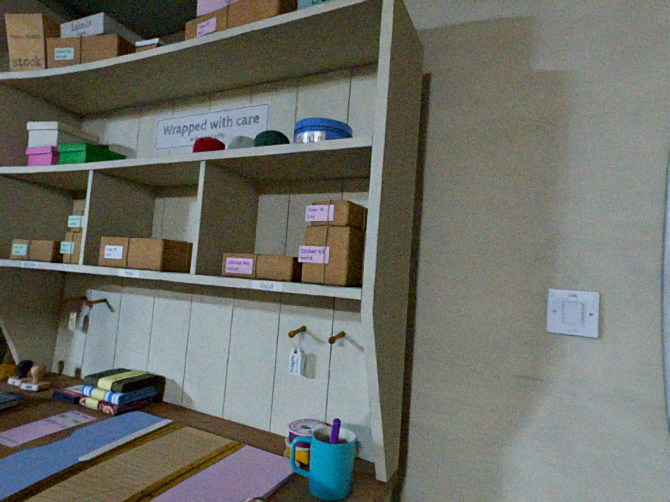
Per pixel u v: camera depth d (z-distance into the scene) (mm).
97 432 831
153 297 1109
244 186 926
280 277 740
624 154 730
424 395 850
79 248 1006
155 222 1132
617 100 743
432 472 830
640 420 691
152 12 1208
